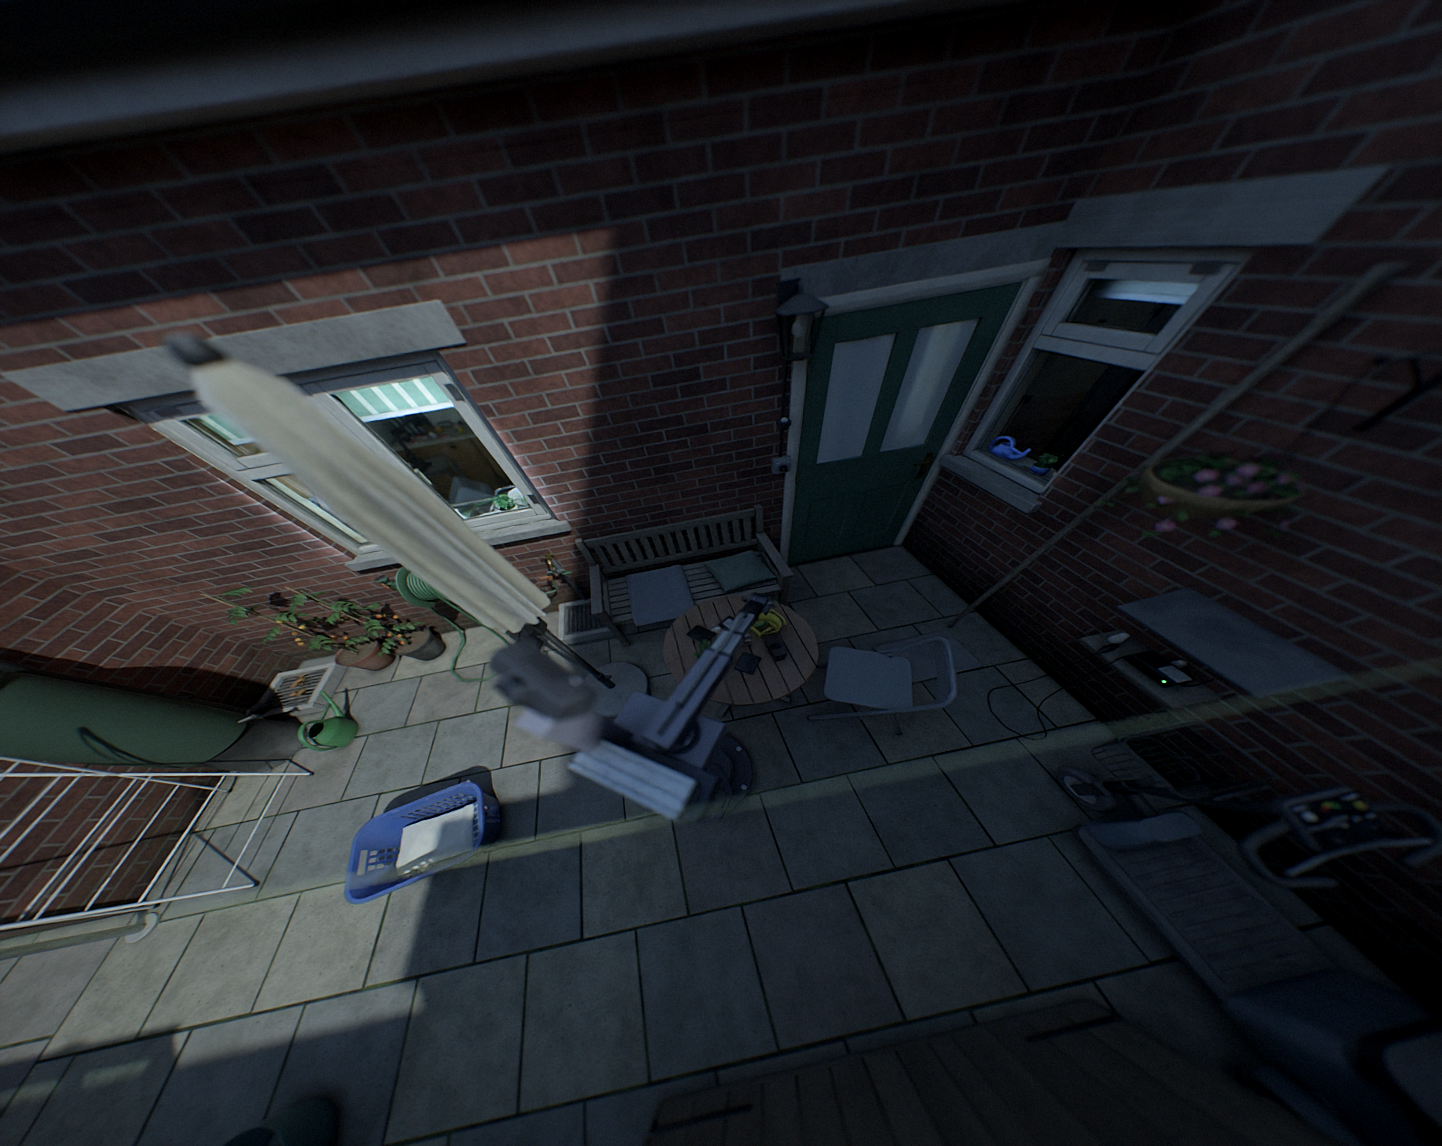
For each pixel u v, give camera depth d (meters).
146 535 1.762
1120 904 1.415
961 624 2.412
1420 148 0.787
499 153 1.005
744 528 2.433
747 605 1.405
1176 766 1.628
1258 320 1.050
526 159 1.022
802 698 2.174
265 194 0.992
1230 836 1.519
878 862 1.591
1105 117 1.161
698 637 1.778
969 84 1.054
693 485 2.120
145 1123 1.314
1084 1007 1.218
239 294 1.141
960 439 2.147
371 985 1.503
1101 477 1.540
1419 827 1.072
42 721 1.494
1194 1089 0.874
